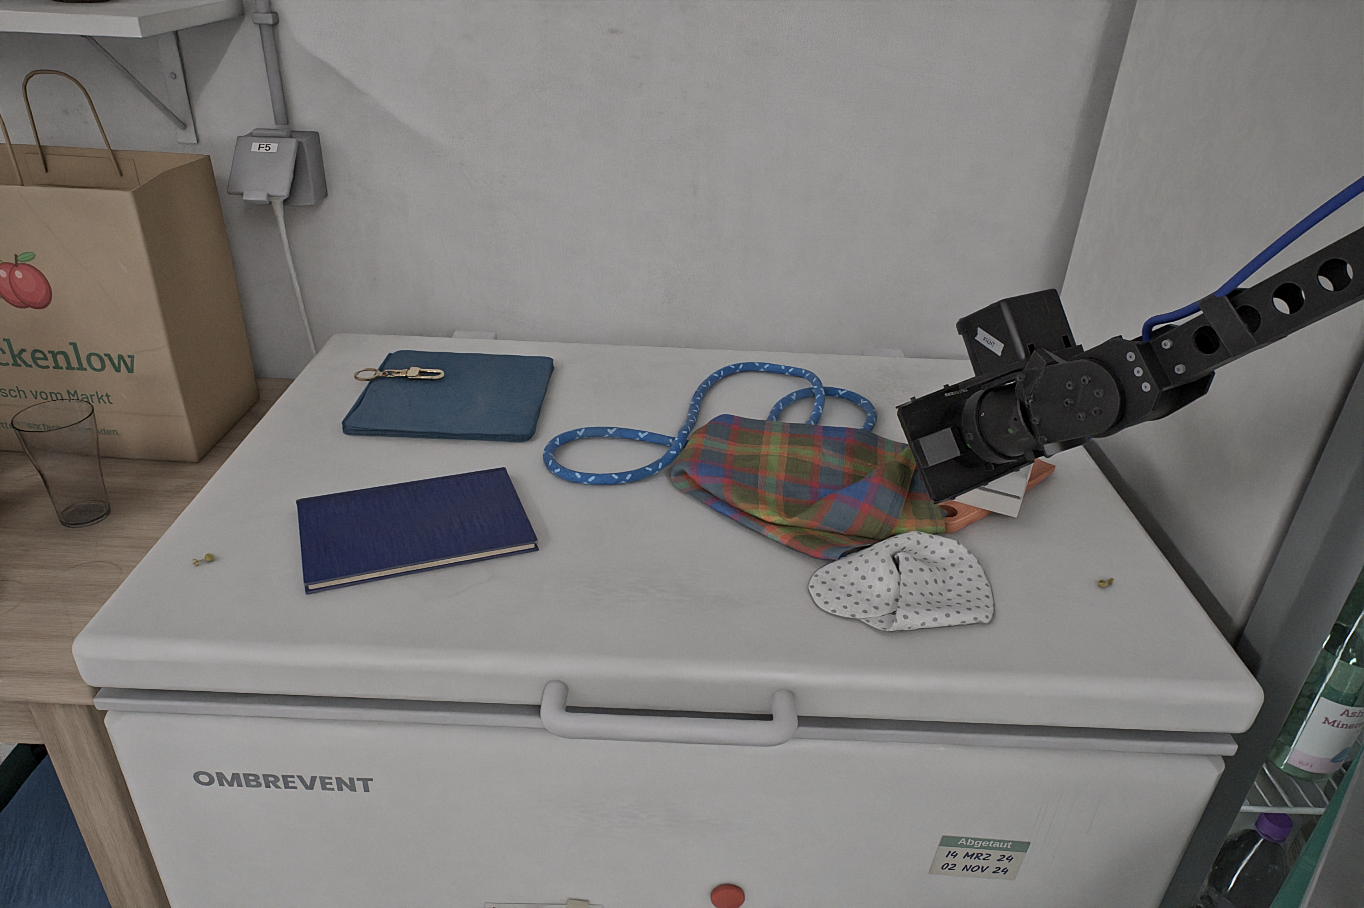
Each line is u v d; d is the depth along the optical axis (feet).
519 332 4.290
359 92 3.782
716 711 2.342
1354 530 2.328
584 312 4.237
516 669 2.282
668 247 4.081
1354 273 1.653
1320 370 2.366
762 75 3.727
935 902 2.715
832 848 2.604
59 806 4.002
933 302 4.188
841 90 3.751
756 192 3.957
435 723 2.437
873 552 2.601
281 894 2.743
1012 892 2.687
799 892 2.702
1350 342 2.266
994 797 2.492
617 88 3.760
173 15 3.125
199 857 2.665
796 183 3.936
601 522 2.801
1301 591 2.424
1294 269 1.736
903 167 3.897
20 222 3.170
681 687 2.296
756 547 2.722
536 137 3.859
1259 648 2.560
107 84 3.782
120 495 3.417
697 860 2.639
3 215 3.162
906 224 4.015
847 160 3.886
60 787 4.078
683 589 2.539
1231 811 2.840
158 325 3.340
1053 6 3.589
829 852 2.613
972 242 4.050
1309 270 1.714
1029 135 3.826
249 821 2.585
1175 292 3.066
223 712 2.394
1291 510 2.477
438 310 4.242
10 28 2.943
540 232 4.057
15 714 2.875
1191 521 2.916
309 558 2.528
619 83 3.750
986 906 2.721
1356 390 2.240
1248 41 2.728
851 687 2.291
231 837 2.620
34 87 3.792
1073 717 2.326
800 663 2.306
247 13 3.644
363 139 3.874
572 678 2.288
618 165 3.910
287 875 2.699
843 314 4.223
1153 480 3.154
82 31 2.944
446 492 2.840
